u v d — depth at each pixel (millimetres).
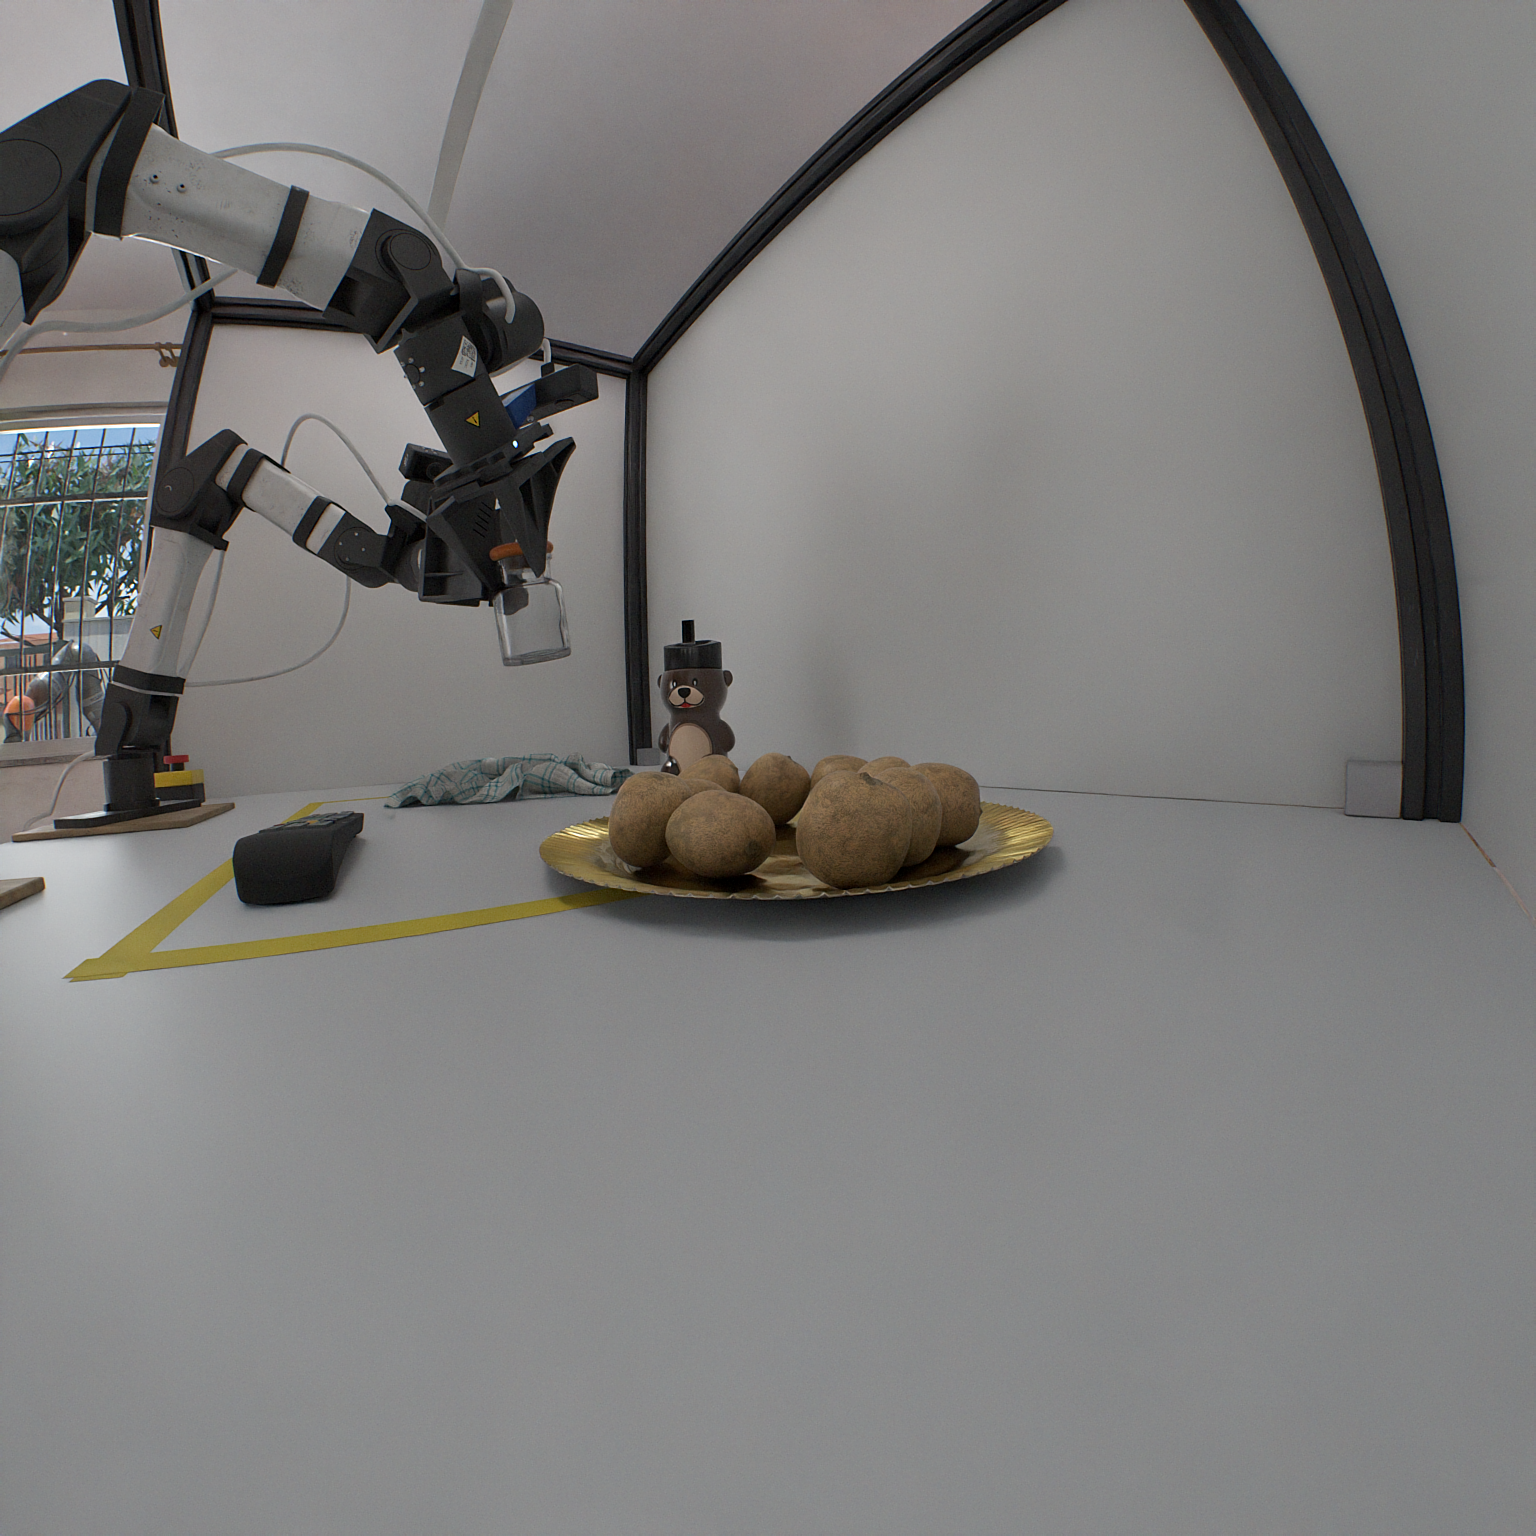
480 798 627
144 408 1174
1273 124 226
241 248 209
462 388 348
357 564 514
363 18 545
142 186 139
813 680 806
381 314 305
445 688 1029
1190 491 394
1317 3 80
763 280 829
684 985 157
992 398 534
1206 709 407
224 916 193
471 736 1063
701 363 1006
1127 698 463
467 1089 101
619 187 1255
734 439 927
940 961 165
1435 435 211
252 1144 72
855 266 661
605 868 271
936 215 544
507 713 1105
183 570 461
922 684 652
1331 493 306
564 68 828
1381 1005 95
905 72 483
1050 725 527
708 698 687
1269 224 283
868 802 225
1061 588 504
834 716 777
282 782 848
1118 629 463
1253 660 372
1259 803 376
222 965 145
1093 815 387
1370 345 236
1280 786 362
